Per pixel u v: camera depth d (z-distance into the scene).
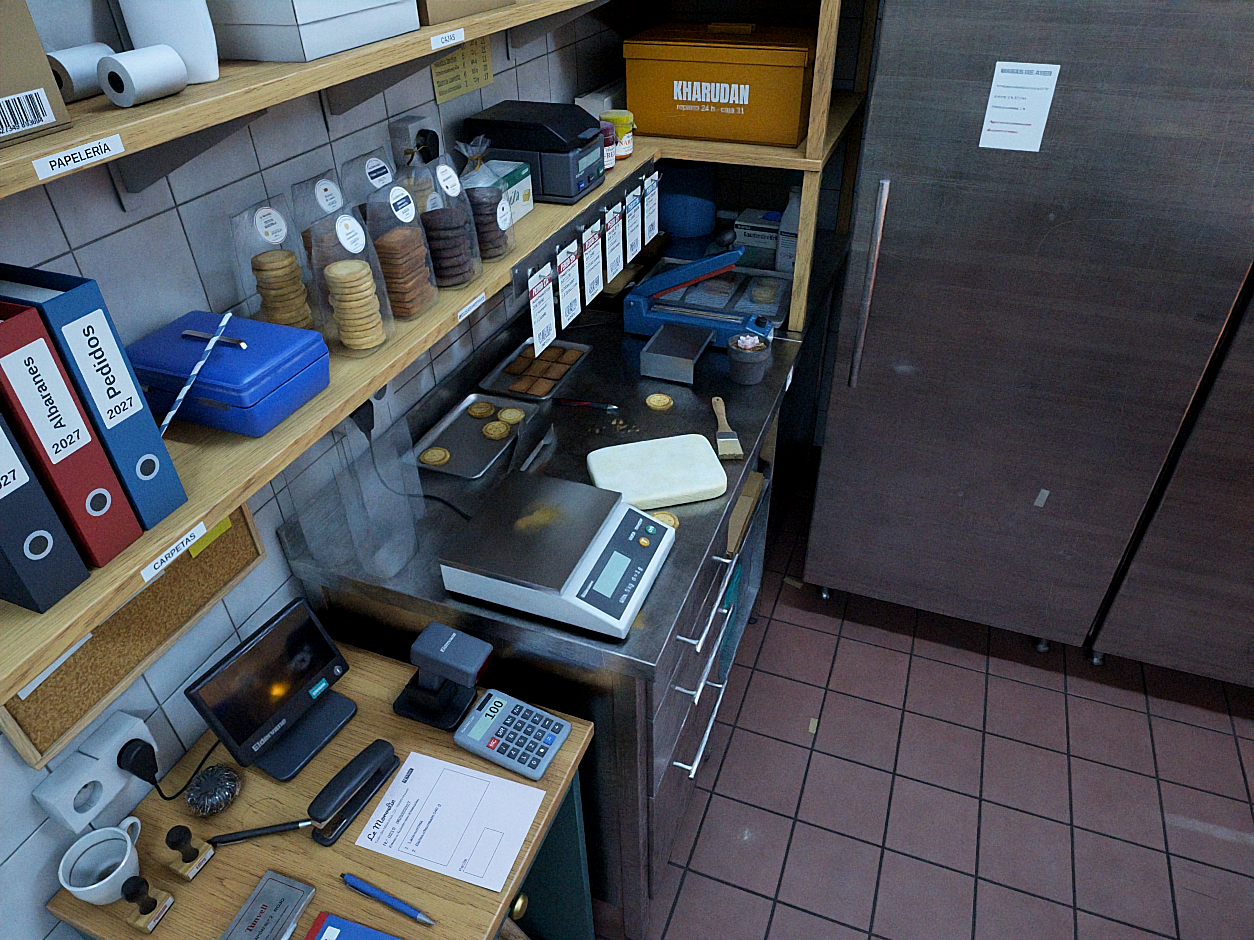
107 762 1.008
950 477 1.954
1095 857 1.793
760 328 1.797
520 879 1.041
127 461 0.723
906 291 1.741
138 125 0.636
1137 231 1.517
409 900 1.003
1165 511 1.804
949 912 1.708
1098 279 1.588
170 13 0.707
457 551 1.199
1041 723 2.080
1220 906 1.697
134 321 0.971
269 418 0.883
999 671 2.218
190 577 1.111
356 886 1.010
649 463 1.447
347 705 1.227
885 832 1.858
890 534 2.110
